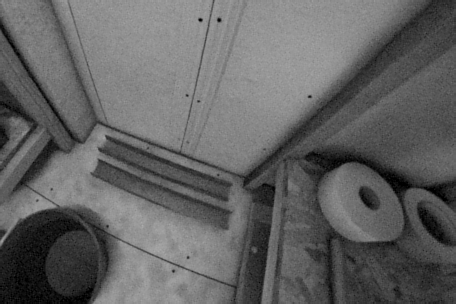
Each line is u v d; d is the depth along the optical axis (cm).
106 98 56.1
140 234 50.6
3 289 28.7
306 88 29.0
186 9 27.3
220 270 45.6
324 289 24.2
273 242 31.3
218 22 27.0
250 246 47.0
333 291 23.2
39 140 49.4
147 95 47.6
